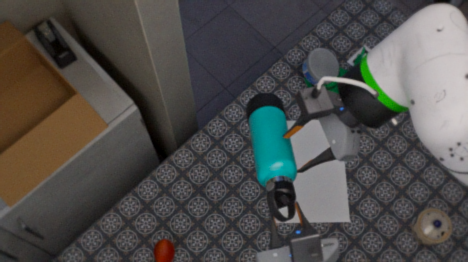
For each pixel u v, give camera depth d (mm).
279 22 2596
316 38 1742
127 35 1382
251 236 1518
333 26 1758
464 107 661
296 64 1708
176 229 1523
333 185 1571
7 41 1566
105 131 1626
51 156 1464
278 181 958
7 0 1601
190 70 2502
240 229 1525
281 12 2616
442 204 1555
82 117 1495
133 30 1303
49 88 1666
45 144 1464
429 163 1598
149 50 1320
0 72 1583
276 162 978
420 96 709
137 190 1562
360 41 1739
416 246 1512
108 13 1381
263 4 2631
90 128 1496
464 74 692
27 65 1649
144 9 1180
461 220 1539
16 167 1440
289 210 973
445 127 666
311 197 1558
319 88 808
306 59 1633
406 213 1545
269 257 872
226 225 1528
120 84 1953
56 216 1793
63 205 1770
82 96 1662
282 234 1521
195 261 1493
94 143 1615
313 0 2641
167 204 1548
